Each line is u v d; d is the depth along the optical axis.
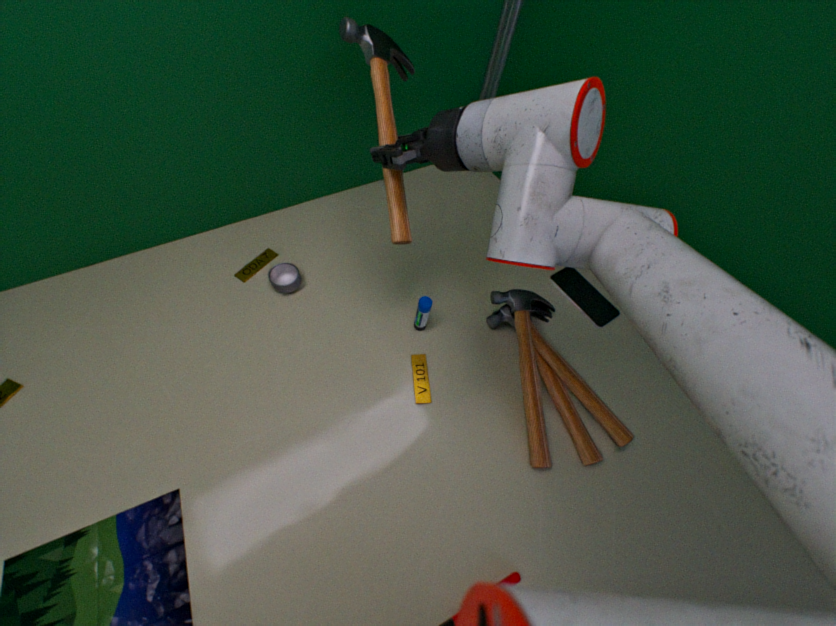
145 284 0.677
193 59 0.523
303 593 0.460
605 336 0.737
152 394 0.571
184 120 0.579
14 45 0.423
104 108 0.513
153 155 0.594
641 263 0.287
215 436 0.548
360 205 0.863
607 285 0.328
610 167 0.694
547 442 0.574
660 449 0.620
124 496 0.494
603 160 0.700
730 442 0.193
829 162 0.447
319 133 0.726
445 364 0.660
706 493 0.588
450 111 0.412
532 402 0.592
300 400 0.593
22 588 0.432
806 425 0.160
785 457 0.162
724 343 0.206
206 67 0.539
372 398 0.609
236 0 0.498
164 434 0.542
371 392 0.615
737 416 0.187
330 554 0.485
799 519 0.155
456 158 0.415
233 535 0.484
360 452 0.560
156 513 0.487
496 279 0.786
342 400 0.601
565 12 0.648
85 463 0.509
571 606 0.082
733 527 0.564
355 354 0.650
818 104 0.435
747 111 0.492
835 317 0.501
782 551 0.554
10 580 0.434
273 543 0.485
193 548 0.472
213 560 0.467
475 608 0.100
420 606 0.467
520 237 0.349
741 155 0.517
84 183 0.572
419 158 0.449
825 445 0.152
